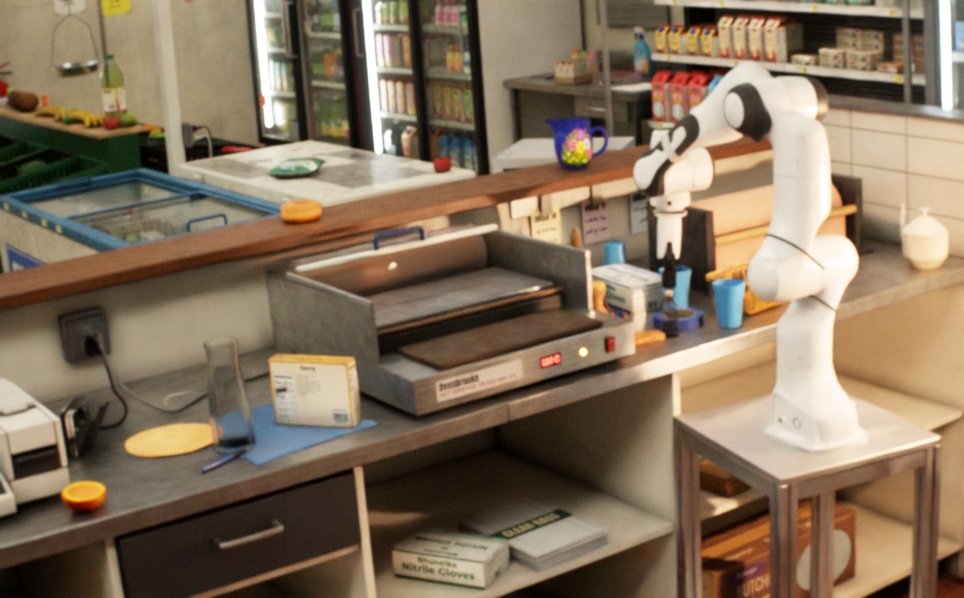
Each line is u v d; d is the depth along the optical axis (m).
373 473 3.695
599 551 3.228
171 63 6.276
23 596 3.169
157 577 2.613
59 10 9.634
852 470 2.883
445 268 3.475
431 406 2.909
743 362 4.346
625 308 3.528
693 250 3.650
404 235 3.620
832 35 6.837
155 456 2.811
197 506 2.628
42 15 9.575
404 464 3.742
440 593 3.084
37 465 2.578
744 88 2.908
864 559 3.933
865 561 3.921
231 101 10.478
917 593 3.043
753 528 3.734
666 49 7.183
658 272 3.779
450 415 2.927
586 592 3.691
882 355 4.081
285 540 2.749
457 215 3.695
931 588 3.037
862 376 4.162
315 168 5.745
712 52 6.919
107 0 9.812
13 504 2.533
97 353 3.123
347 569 2.944
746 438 3.036
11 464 2.551
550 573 3.160
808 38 6.969
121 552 2.567
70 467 2.780
